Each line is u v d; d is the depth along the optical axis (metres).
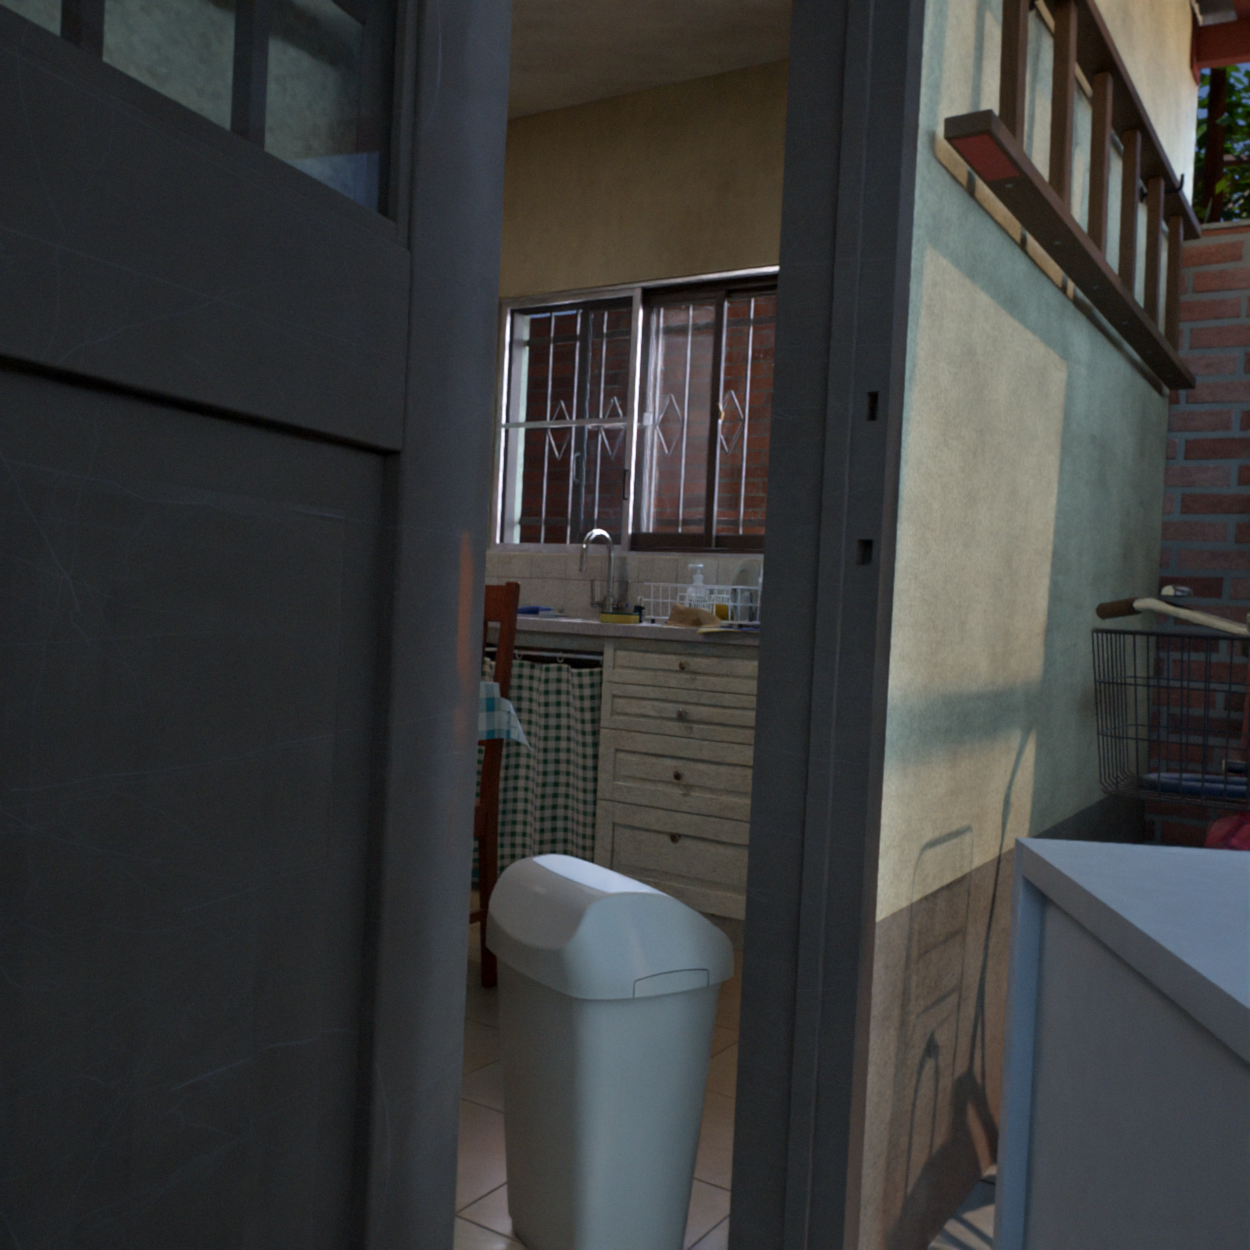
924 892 1.701
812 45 1.530
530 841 3.720
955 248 1.668
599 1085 1.590
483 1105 2.231
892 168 1.471
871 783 1.489
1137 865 0.913
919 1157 1.747
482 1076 2.363
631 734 3.445
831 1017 1.503
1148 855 0.955
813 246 1.526
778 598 1.548
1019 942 0.983
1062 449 2.251
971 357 1.755
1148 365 2.808
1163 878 0.870
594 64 3.948
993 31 1.762
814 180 1.526
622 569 4.153
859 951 1.485
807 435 1.528
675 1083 1.646
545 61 3.944
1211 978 0.625
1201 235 3.180
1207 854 0.972
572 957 1.571
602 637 3.527
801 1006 1.512
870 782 1.486
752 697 3.239
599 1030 1.583
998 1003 2.072
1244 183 7.520
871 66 1.487
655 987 1.591
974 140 1.539
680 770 3.360
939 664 1.704
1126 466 2.775
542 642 3.645
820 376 1.519
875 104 1.483
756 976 1.559
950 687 1.752
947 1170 1.869
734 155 3.935
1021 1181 0.986
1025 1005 0.983
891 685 1.545
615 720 3.475
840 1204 1.494
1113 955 0.812
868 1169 1.568
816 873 1.502
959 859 1.835
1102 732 1.623
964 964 1.888
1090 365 2.410
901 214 1.473
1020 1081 0.984
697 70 3.955
